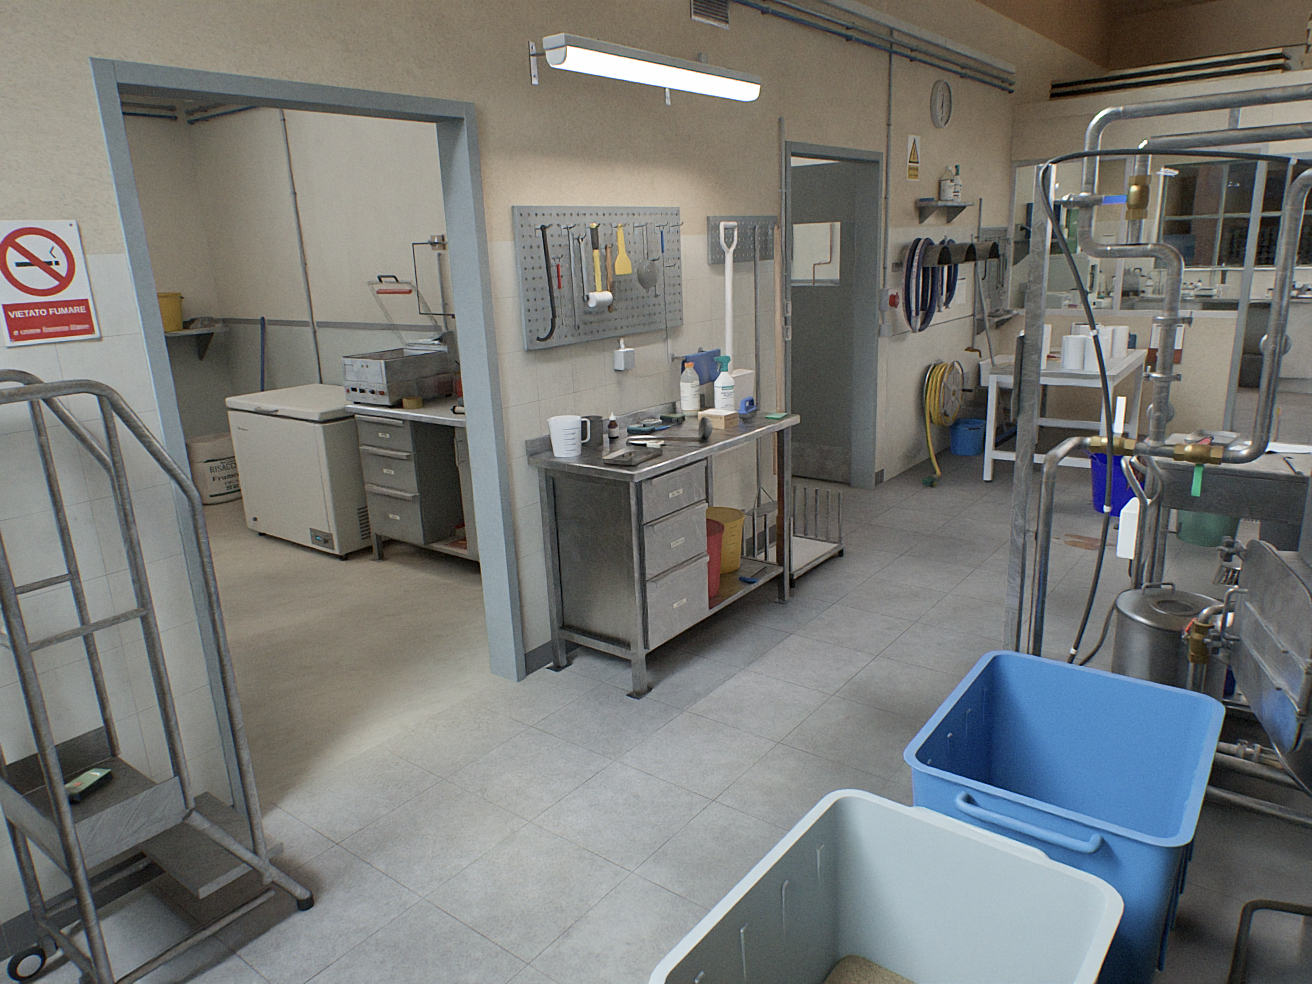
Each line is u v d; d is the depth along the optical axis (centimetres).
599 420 354.1
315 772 302.3
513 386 336.8
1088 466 572.9
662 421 401.6
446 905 238.4
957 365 711.3
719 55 410.2
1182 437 353.5
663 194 391.8
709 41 402.9
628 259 369.8
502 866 252.5
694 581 358.7
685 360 411.0
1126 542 303.3
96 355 223.8
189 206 630.0
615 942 223.3
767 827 264.5
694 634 396.2
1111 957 180.8
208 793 254.4
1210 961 210.2
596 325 365.9
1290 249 216.6
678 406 418.1
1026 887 165.2
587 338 362.7
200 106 606.7
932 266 584.3
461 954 221.6
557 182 340.6
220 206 621.7
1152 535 313.8
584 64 297.0
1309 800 266.5
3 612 175.1
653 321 395.0
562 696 346.5
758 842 258.1
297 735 326.2
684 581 353.0
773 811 271.8
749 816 269.9
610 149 361.3
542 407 350.5
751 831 263.0
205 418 658.9
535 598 362.0
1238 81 639.9
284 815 279.7
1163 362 240.1
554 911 234.6
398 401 464.8
